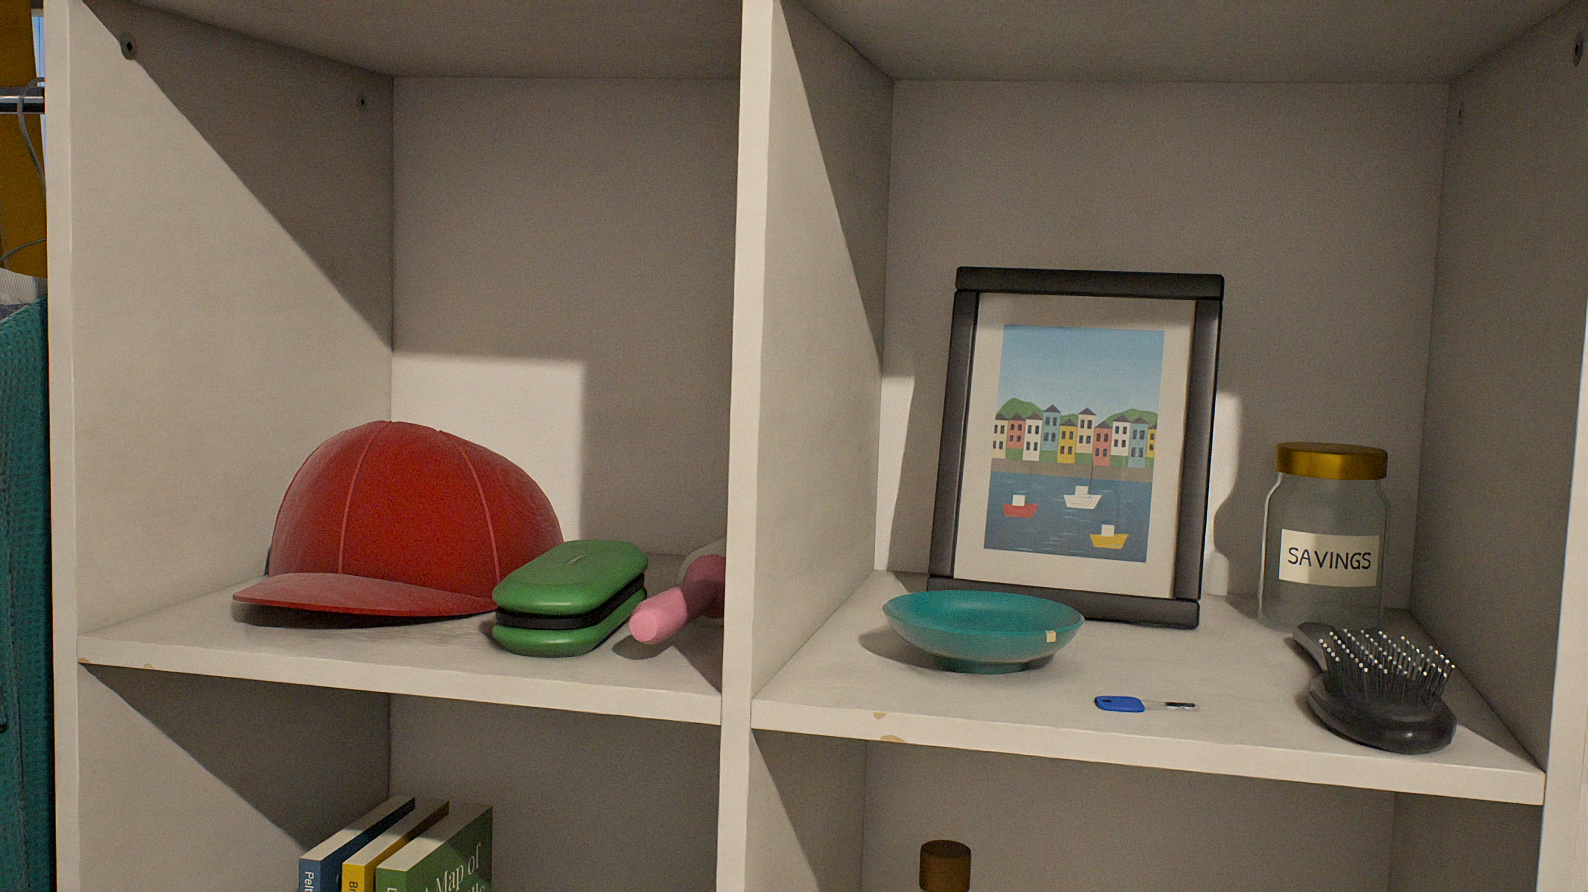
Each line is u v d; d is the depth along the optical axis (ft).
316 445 3.567
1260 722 2.485
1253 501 3.500
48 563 3.259
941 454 3.320
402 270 3.895
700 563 3.022
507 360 3.857
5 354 3.053
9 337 3.075
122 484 2.889
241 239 3.225
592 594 2.753
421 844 3.346
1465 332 3.003
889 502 3.681
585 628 2.757
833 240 2.980
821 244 2.871
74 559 2.772
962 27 2.794
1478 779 2.288
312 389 3.536
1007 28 2.788
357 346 3.729
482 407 3.883
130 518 2.917
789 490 2.720
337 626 2.923
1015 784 3.679
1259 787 3.556
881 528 3.691
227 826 3.296
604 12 2.763
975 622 2.929
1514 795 2.279
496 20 2.895
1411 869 3.235
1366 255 3.399
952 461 3.311
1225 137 3.440
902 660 2.810
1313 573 3.095
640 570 3.062
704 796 3.852
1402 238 3.380
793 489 2.752
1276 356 3.460
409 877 3.213
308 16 2.923
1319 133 3.397
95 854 2.872
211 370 3.146
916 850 3.746
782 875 2.844
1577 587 2.234
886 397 3.659
